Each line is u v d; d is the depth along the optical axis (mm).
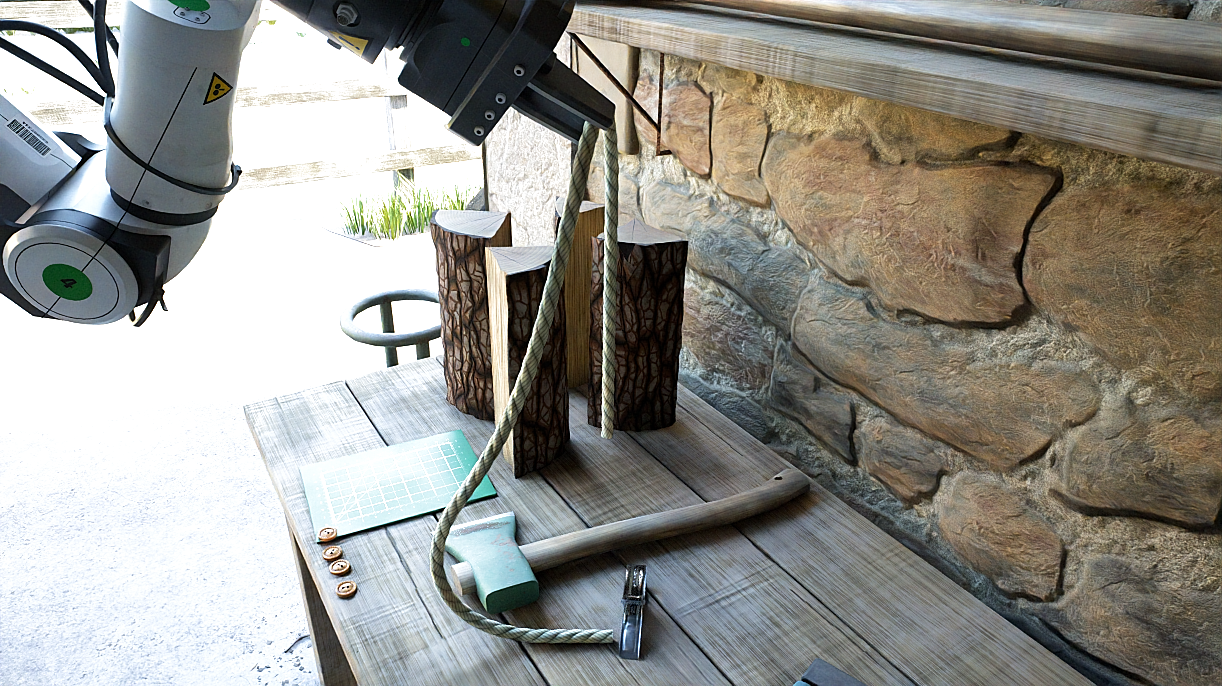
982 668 661
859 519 825
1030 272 649
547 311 529
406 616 699
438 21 454
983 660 668
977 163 667
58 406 2457
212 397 2520
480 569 707
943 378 746
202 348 2805
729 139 923
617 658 663
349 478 864
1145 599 632
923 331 757
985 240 668
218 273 3396
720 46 565
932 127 692
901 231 735
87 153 574
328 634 1129
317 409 990
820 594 731
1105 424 626
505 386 849
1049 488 686
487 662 657
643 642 678
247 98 3556
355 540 783
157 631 1693
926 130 698
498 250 827
